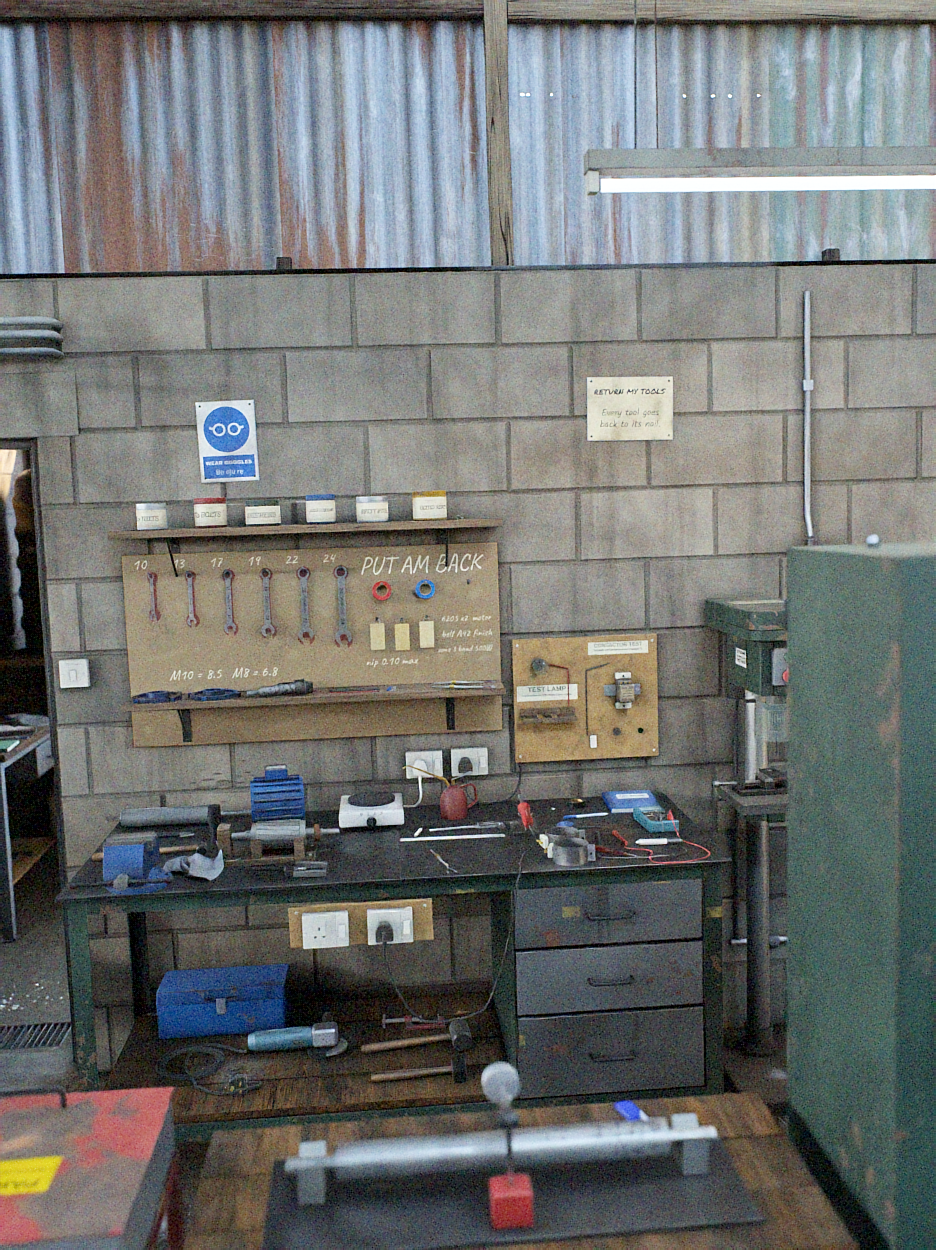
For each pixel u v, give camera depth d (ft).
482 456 12.029
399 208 11.934
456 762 12.231
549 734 12.295
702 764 12.585
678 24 11.976
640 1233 5.589
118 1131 6.098
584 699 12.286
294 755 12.196
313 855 10.451
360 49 11.773
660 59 12.018
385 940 9.705
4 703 20.093
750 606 11.198
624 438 12.115
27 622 20.637
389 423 11.932
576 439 12.089
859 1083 5.817
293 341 11.752
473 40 11.849
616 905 10.131
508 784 12.415
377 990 12.538
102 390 11.649
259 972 11.926
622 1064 10.290
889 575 5.239
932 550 5.572
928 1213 5.486
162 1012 11.502
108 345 11.610
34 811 21.415
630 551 12.262
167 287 11.597
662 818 11.057
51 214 11.704
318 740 12.201
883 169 8.778
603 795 12.287
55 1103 6.412
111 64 11.598
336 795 12.278
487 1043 11.227
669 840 10.582
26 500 20.208
